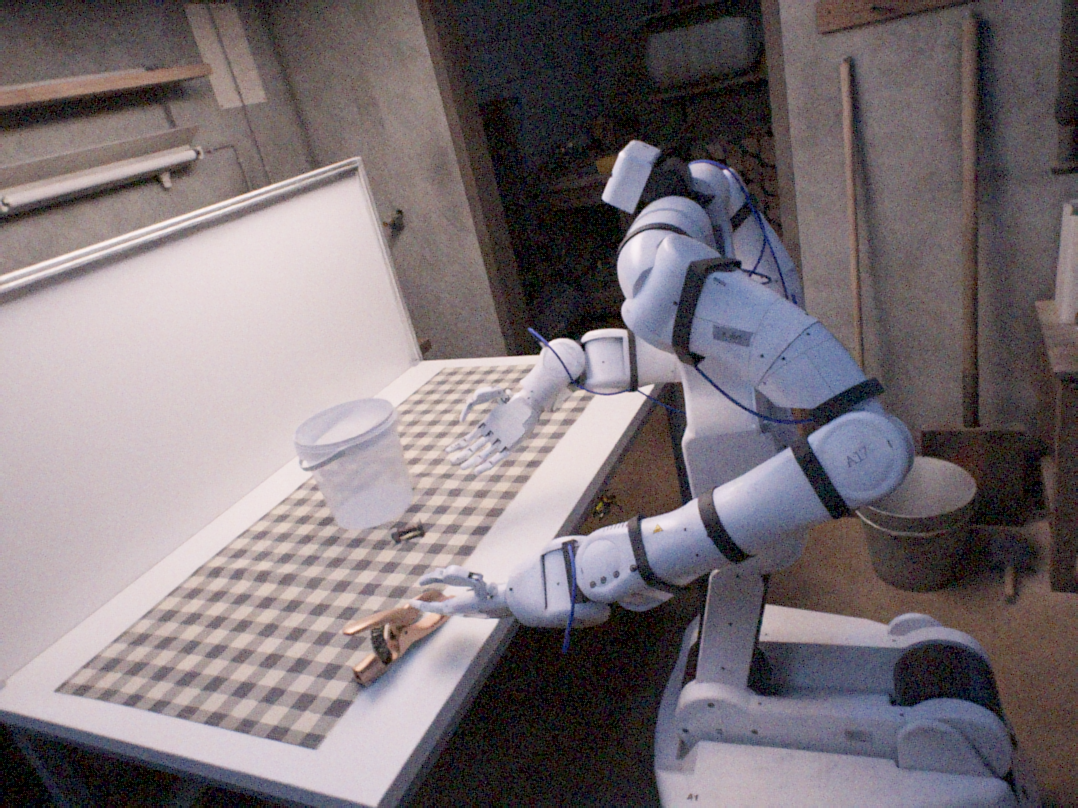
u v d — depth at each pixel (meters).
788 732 1.307
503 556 1.272
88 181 1.998
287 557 1.419
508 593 0.968
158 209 2.271
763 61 4.619
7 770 1.894
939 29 1.923
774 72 2.108
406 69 2.527
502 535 1.329
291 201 1.833
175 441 1.548
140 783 1.813
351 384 2.008
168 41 2.311
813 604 2.141
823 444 0.765
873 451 0.743
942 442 2.241
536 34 4.415
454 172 2.626
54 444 1.340
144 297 1.493
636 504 2.785
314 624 1.216
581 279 4.869
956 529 1.991
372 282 2.088
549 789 1.791
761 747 1.321
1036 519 2.258
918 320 2.250
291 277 1.829
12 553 1.279
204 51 2.422
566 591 0.919
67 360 1.362
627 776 1.776
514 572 0.981
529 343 2.945
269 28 2.658
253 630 1.238
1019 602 1.991
